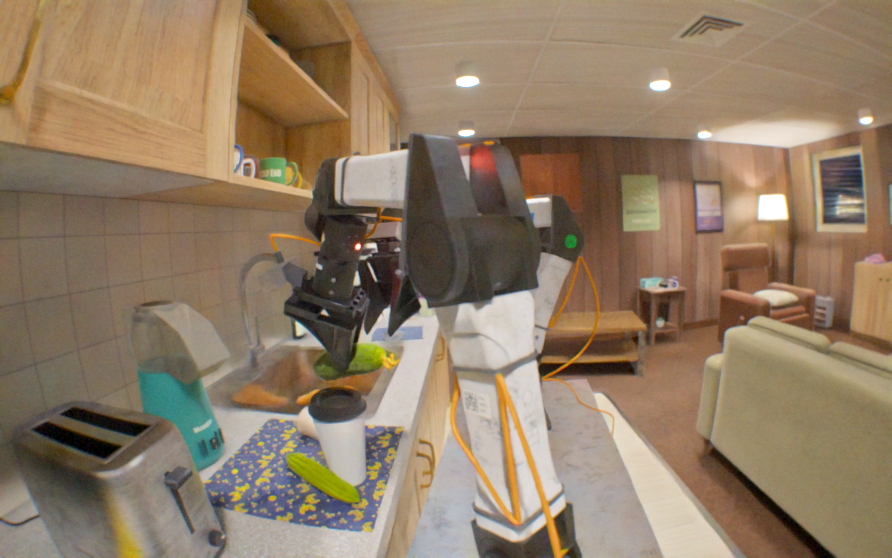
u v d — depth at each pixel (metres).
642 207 3.885
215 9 0.519
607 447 0.575
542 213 0.722
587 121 3.303
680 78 2.116
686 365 2.916
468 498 0.480
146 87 0.383
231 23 0.571
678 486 1.429
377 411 0.795
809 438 0.871
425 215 0.270
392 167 0.343
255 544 0.356
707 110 2.740
